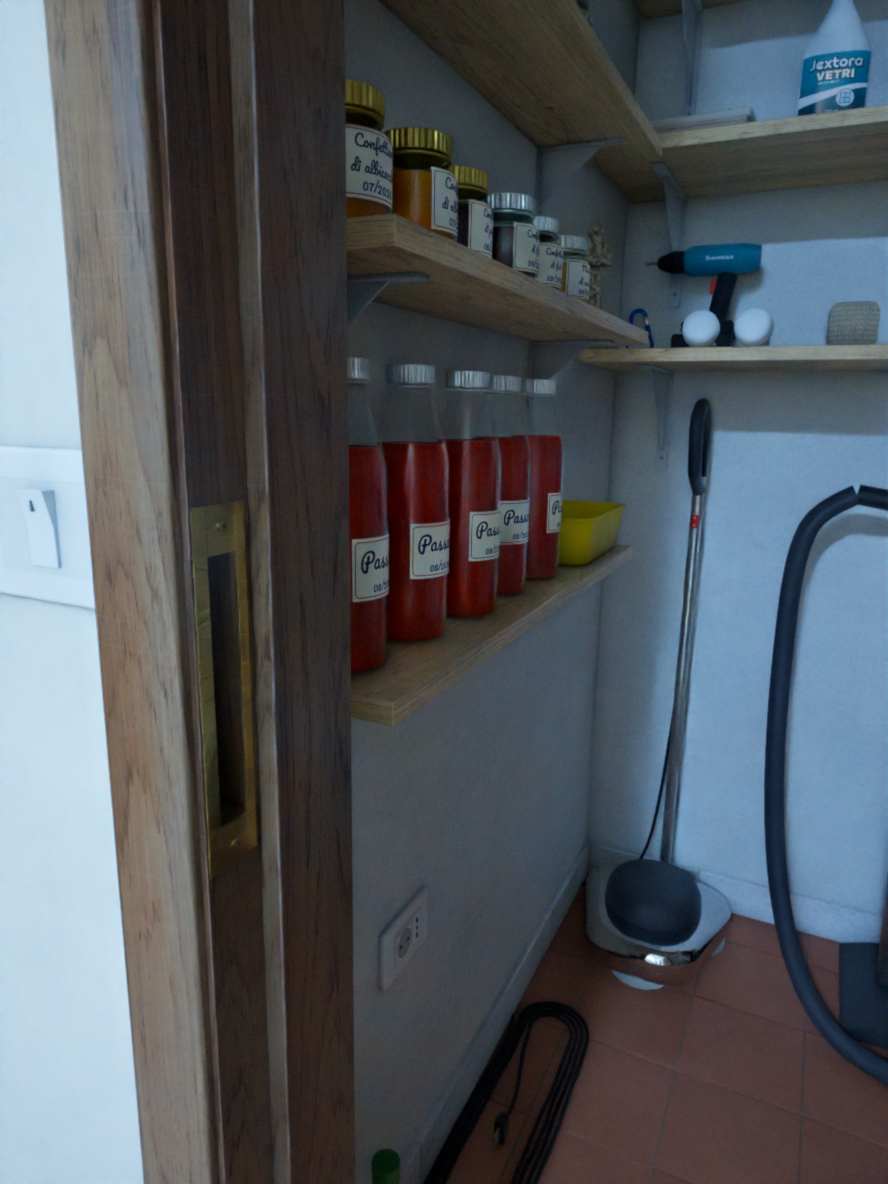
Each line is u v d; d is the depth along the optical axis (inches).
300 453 16.40
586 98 37.00
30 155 14.28
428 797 40.69
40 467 15.32
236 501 15.47
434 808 41.56
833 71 46.50
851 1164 46.92
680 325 63.07
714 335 50.13
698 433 57.27
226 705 16.57
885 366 52.97
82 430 14.57
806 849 66.81
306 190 15.60
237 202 14.57
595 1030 56.74
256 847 17.43
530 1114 49.86
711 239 60.88
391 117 30.22
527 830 57.49
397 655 27.09
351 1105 21.97
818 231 57.70
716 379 62.68
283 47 14.52
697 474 58.84
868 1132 49.04
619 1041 55.78
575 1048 55.10
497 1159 46.83
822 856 66.34
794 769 65.95
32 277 14.85
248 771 16.78
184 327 13.78
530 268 32.73
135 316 13.53
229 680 16.40
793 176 54.78
